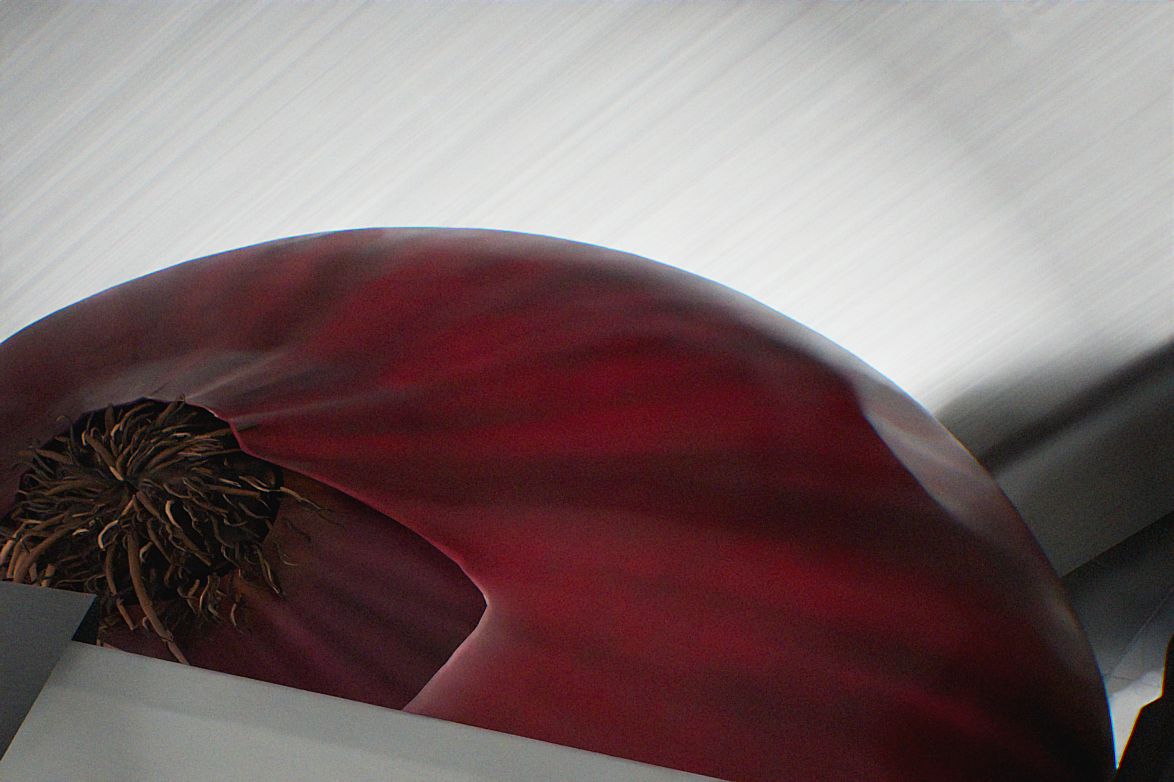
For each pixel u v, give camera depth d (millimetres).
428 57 249
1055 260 221
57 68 271
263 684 113
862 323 229
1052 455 223
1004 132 223
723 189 235
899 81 227
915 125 226
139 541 137
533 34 244
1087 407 221
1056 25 220
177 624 138
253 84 259
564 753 111
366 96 253
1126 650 271
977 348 225
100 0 268
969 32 224
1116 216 218
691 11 236
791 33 232
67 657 112
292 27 257
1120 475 233
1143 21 216
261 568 137
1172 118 216
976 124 224
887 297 228
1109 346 219
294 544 139
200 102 262
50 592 116
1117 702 272
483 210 247
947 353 226
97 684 110
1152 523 269
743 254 235
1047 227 221
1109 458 227
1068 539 247
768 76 233
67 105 270
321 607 139
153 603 138
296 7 256
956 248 225
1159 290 217
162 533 136
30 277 274
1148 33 216
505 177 246
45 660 108
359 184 254
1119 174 218
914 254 227
